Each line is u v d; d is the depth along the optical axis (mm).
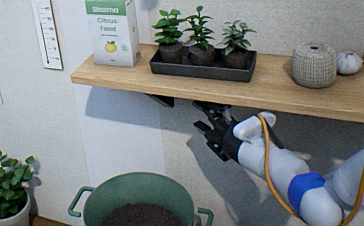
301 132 1118
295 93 926
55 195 1615
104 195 1272
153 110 1293
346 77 950
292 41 1049
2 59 1491
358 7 962
